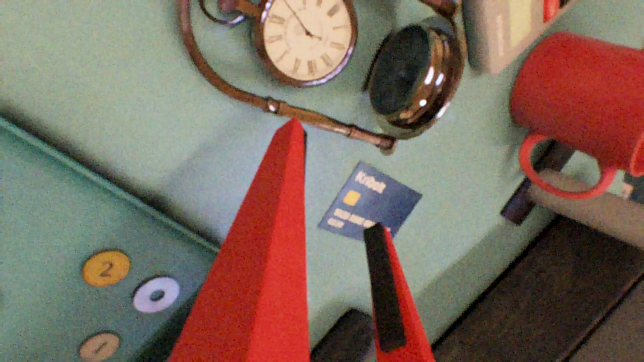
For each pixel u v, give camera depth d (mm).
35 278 192
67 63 162
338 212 292
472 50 281
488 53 271
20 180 169
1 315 192
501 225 451
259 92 214
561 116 310
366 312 381
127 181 198
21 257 184
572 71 302
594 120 291
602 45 304
